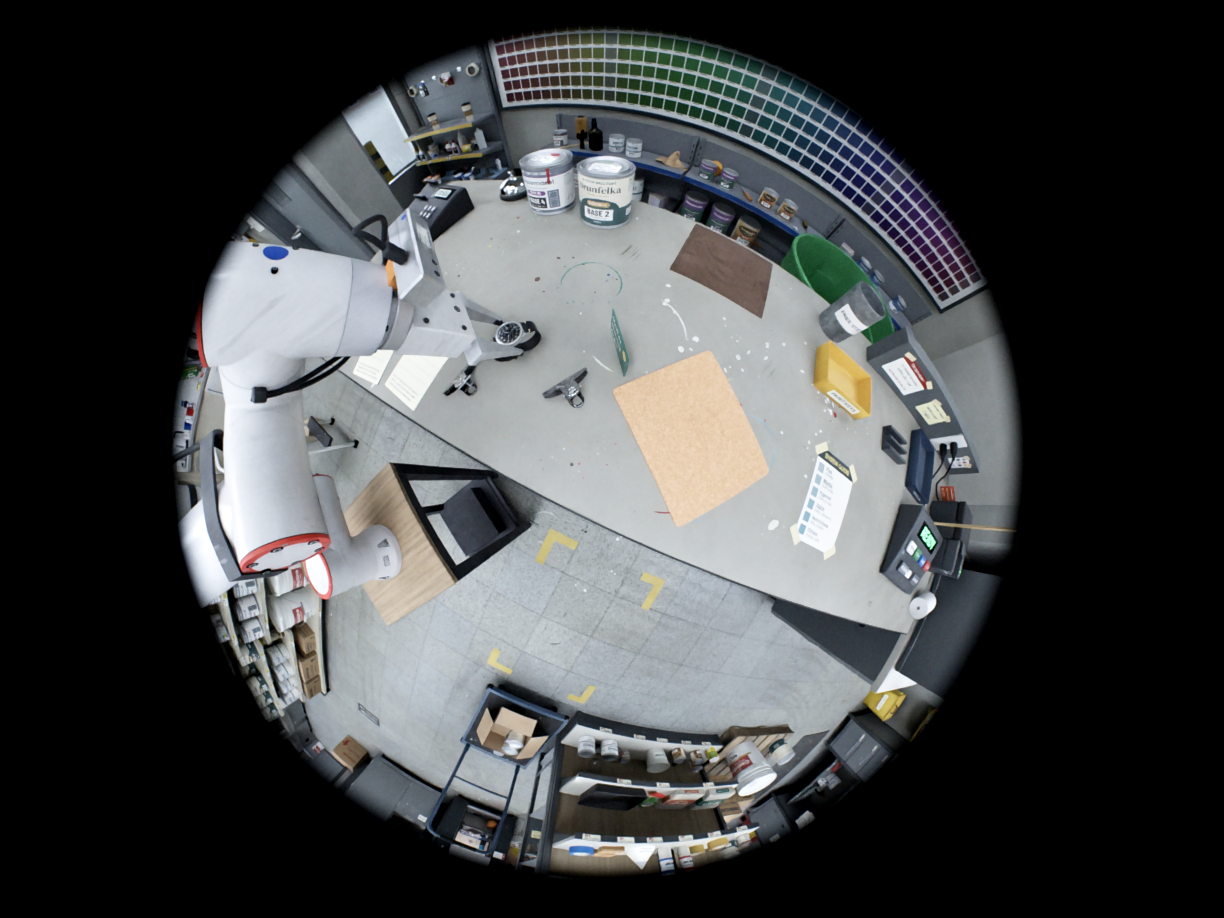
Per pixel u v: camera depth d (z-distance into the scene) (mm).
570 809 503
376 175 236
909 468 336
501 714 879
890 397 361
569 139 1009
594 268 377
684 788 594
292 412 108
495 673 1143
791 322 371
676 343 363
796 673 1119
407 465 581
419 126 782
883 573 307
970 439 224
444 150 1059
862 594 319
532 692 1132
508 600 1196
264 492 71
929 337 854
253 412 73
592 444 348
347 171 168
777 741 912
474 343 237
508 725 841
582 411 352
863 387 342
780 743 879
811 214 854
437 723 1067
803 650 1141
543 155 281
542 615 1189
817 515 337
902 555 287
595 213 351
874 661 384
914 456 327
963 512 212
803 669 1121
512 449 347
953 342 658
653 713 1114
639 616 1191
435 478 721
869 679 355
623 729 1045
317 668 930
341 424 1286
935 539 259
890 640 374
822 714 1039
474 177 1371
